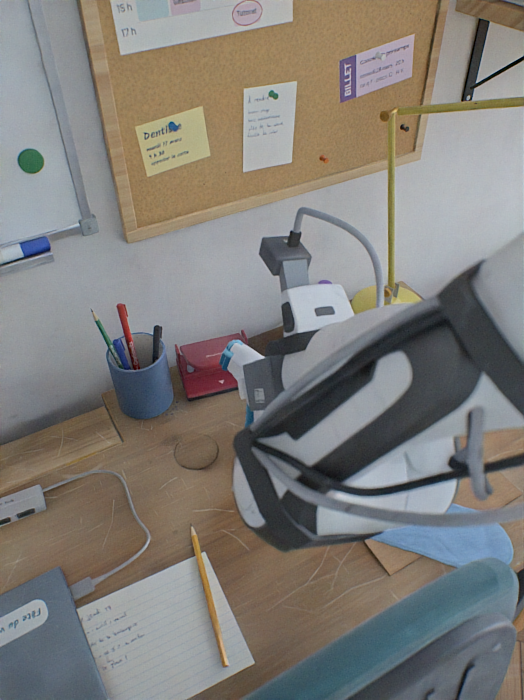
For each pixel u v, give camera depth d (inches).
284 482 14.78
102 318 32.05
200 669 23.12
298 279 23.71
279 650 23.62
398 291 39.58
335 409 13.88
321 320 21.80
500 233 46.07
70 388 33.90
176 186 28.85
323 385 13.68
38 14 21.68
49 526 27.84
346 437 13.59
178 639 23.97
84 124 25.40
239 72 26.92
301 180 32.47
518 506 11.74
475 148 38.71
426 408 11.72
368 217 37.62
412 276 43.75
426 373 11.60
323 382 13.66
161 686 22.69
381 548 26.61
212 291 34.83
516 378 10.82
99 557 26.66
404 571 26.00
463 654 16.46
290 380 21.54
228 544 27.05
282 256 23.48
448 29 31.89
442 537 26.87
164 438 31.66
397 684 15.53
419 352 11.77
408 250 41.66
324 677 15.04
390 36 29.75
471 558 26.30
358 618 24.52
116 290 31.40
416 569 26.06
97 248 29.33
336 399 13.79
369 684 15.58
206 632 24.15
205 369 31.35
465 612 16.68
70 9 22.57
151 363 33.63
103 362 33.96
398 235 40.14
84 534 27.52
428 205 39.81
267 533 16.36
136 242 30.23
